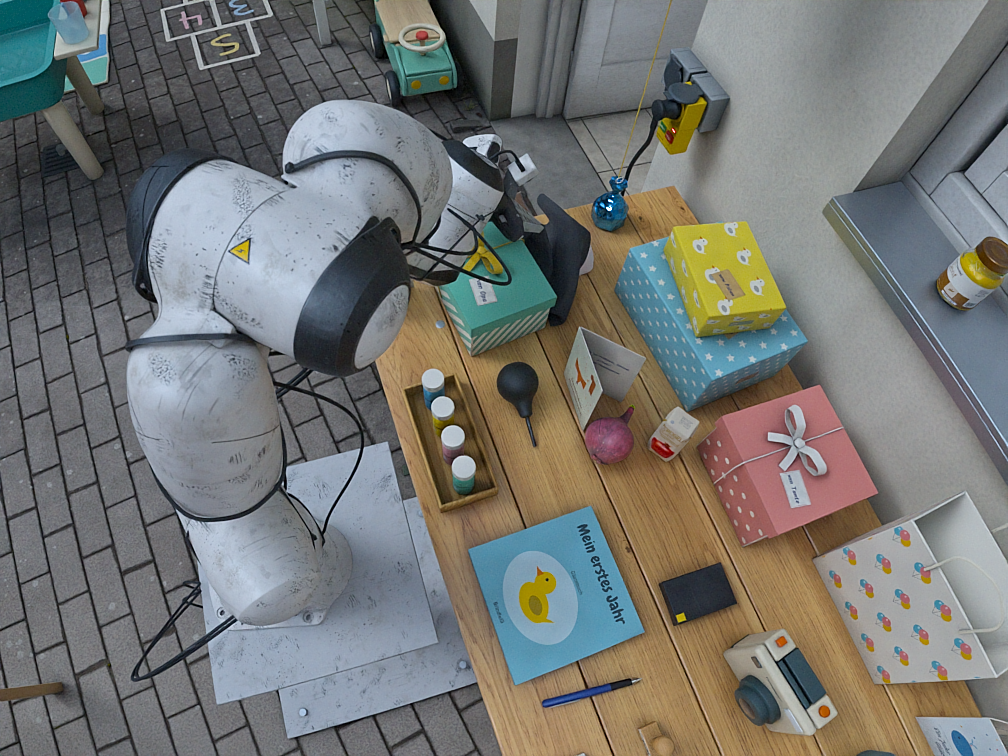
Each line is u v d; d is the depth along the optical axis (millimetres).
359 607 902
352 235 399
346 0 2716
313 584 592
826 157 862
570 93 2290
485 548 841
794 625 835
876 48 718
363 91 2407
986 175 738
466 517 877
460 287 942
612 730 758
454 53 2555
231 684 835
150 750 1305
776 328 928
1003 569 656
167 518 1568
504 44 2076
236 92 2364
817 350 1004
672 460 942
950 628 642
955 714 782
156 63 2432
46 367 1741
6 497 1548
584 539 857
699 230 930
